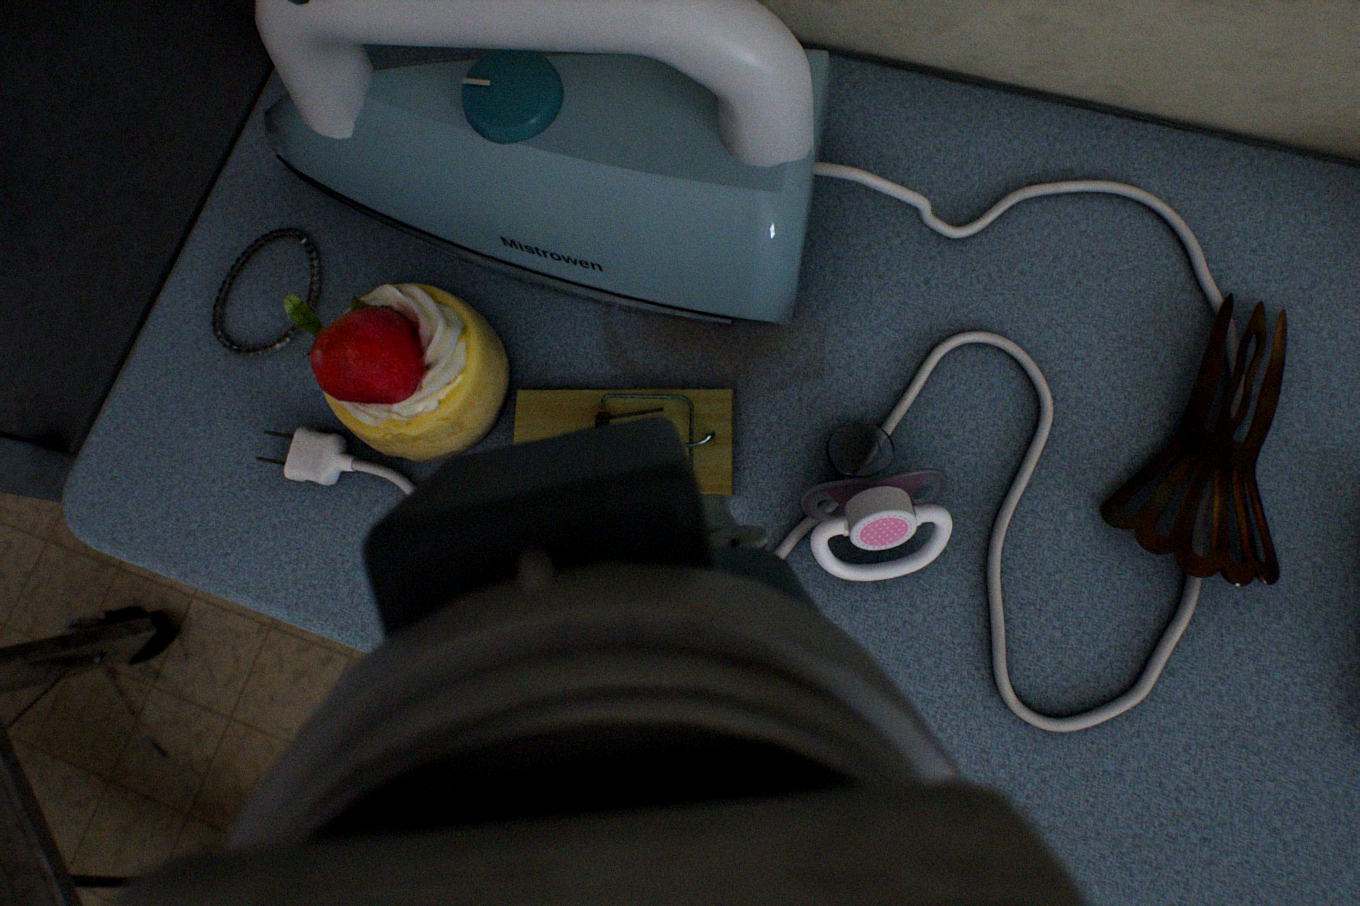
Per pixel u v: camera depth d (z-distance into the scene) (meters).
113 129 0.473
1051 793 0.303
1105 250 0.355
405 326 0.319
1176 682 0.309
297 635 1.262
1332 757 0.297
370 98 0.321
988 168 0.370
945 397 0.345
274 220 0.400
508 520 0.069
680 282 0.332
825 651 0.063
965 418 0.342
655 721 0.055
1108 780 0.303
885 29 0.378
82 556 1.330
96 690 1.271
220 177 0.411
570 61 0.316
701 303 0.344
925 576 0.327
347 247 0.392
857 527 0.298
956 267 0.359
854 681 0.062
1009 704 0.308
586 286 0.367
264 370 0.380
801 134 0.287
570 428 0.348
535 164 0.310
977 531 0.330
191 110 0.471
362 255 0.390
